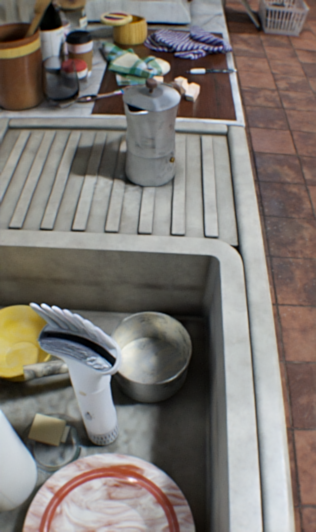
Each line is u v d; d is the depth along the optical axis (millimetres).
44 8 804
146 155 754
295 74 3021
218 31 1284
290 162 2329
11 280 769
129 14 1175
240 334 608
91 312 828
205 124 934
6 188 803
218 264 700
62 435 676
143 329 773
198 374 756
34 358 760
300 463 1344
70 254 712
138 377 744
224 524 487
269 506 465
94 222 754
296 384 1521
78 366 493
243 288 658
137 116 690
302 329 1666
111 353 465
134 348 779
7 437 506
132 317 738
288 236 1976
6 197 791
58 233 719
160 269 730
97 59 1131
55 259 722
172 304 801
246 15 3779
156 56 1146
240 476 486
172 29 1281
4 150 883
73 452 664
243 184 810
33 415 700
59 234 718
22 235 715
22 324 778
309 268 1860
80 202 776
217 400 628
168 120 713
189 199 797
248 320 628
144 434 687
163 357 770
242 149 880
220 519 519
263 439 516
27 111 958
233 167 846
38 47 888
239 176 824
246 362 581
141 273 740
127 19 1148
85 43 980
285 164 2315
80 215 755
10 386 730
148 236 719
